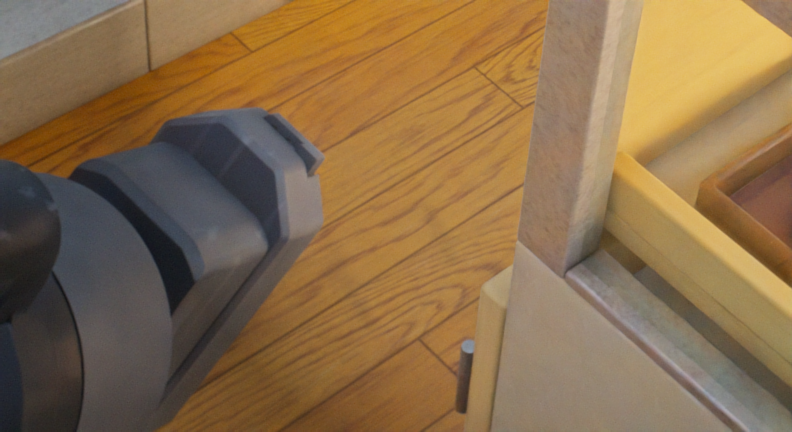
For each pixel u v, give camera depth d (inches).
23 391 16.77
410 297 62.50
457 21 73.43
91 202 19.14
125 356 18.37
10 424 16.73
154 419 22.12
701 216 28.53
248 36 71.07
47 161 64.81
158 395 19.20
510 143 68.70
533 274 30.04
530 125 69.57
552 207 28.70
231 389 58.66
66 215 18.60
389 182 66.36
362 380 59.64
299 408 58.48
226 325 21.72
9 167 16.80
